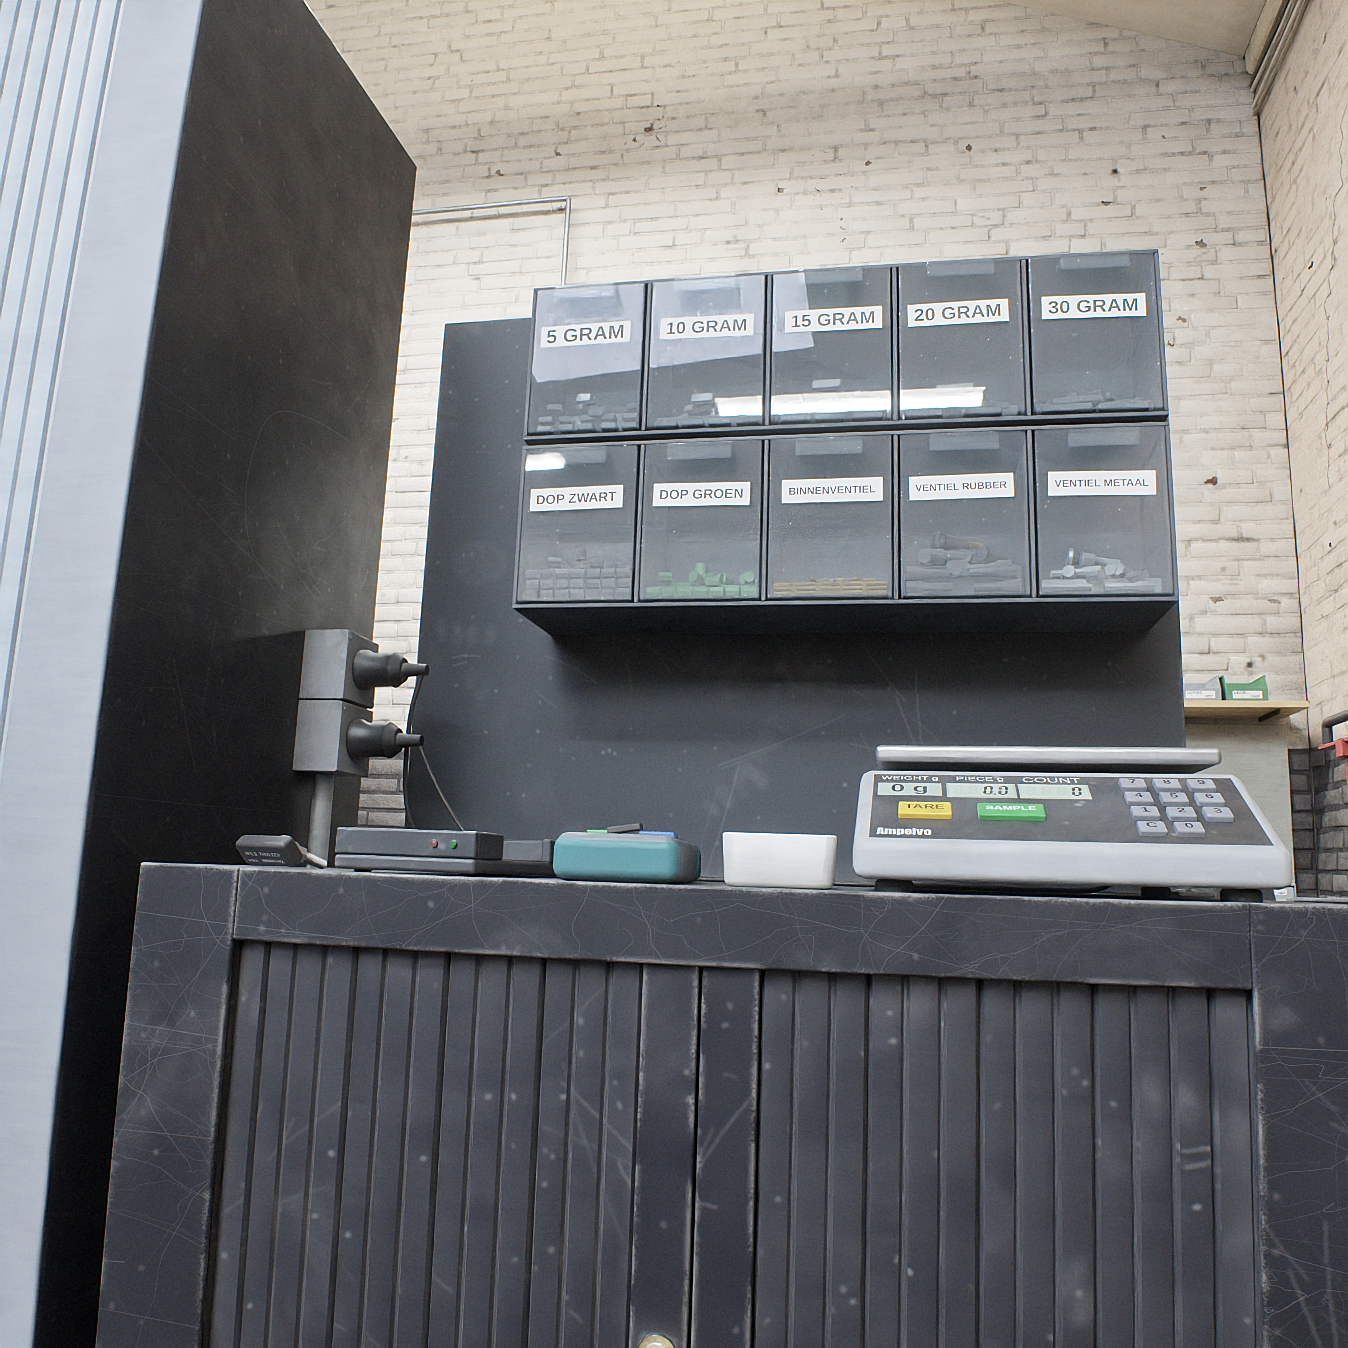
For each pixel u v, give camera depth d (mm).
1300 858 3343
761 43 4223
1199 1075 626
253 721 993
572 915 701
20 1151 743
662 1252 660
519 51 4430
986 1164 639
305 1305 699
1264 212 3729
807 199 4062
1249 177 3759
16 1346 718
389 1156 706
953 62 4056
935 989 663
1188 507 3599
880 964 660
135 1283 711
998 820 706
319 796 1074
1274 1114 604
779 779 1097
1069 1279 619
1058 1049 645
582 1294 668
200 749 916
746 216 4099
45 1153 740
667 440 1054
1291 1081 605
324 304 1115
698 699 1128
